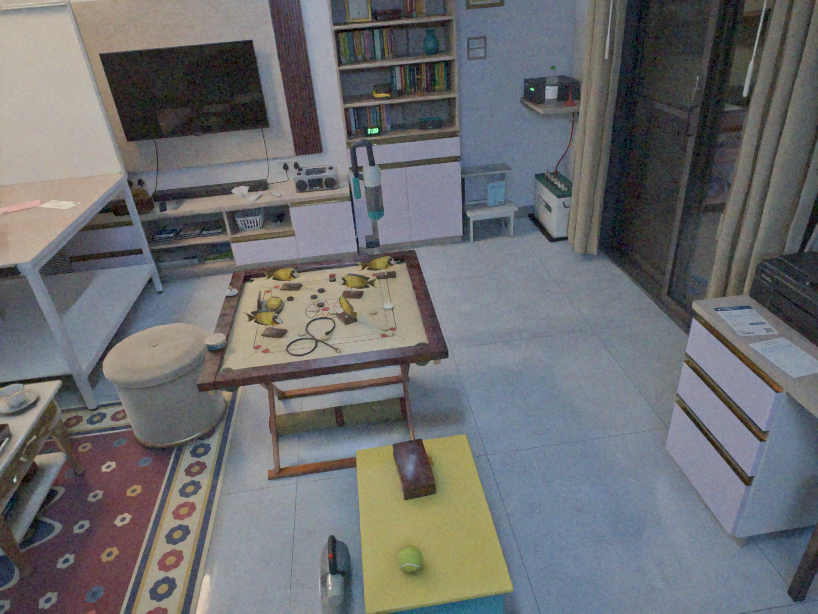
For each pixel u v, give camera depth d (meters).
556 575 1.886
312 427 2.534
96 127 3.362
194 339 2.504
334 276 2.539
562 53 4.020
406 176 3.934
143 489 2.342
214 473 2.391
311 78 3.883
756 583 1.812
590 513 2.088
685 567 1.877
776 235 2.074
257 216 3.951
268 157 4.090
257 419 2.679
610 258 3.861
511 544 1.999
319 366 1.922
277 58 3.779
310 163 4.173
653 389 2.660
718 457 1.893
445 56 3.609
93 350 2.885
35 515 2.264
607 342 3.014
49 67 3.179
